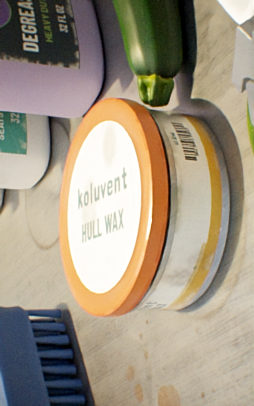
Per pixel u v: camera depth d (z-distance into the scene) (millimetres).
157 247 561
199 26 628
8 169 814
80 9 754
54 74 724
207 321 597
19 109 744
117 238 591
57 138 819
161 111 612
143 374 663
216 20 611
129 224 578
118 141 598
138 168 573
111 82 736
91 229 623
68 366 753
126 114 589
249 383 554
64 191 662
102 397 715
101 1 761
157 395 645
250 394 553
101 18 758
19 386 723
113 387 700
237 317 569
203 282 592
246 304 562
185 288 591
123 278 581
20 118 818
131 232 575
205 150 587
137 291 573
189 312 616
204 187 576
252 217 562
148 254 561
